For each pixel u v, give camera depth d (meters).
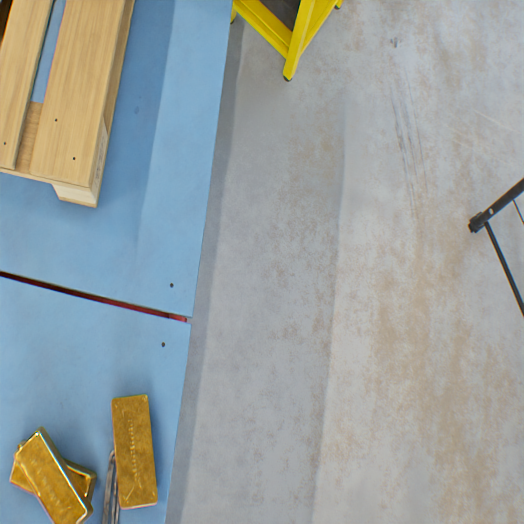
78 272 1.398
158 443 1.285
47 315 1.369
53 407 1.309
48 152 1.330
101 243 1.417
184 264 1.400
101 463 1.273
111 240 1.419
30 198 1.451
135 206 1.442
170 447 1.282
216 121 1.502
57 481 1.183
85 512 1.165
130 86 1.533
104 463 1.273
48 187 1.458
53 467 1.192
